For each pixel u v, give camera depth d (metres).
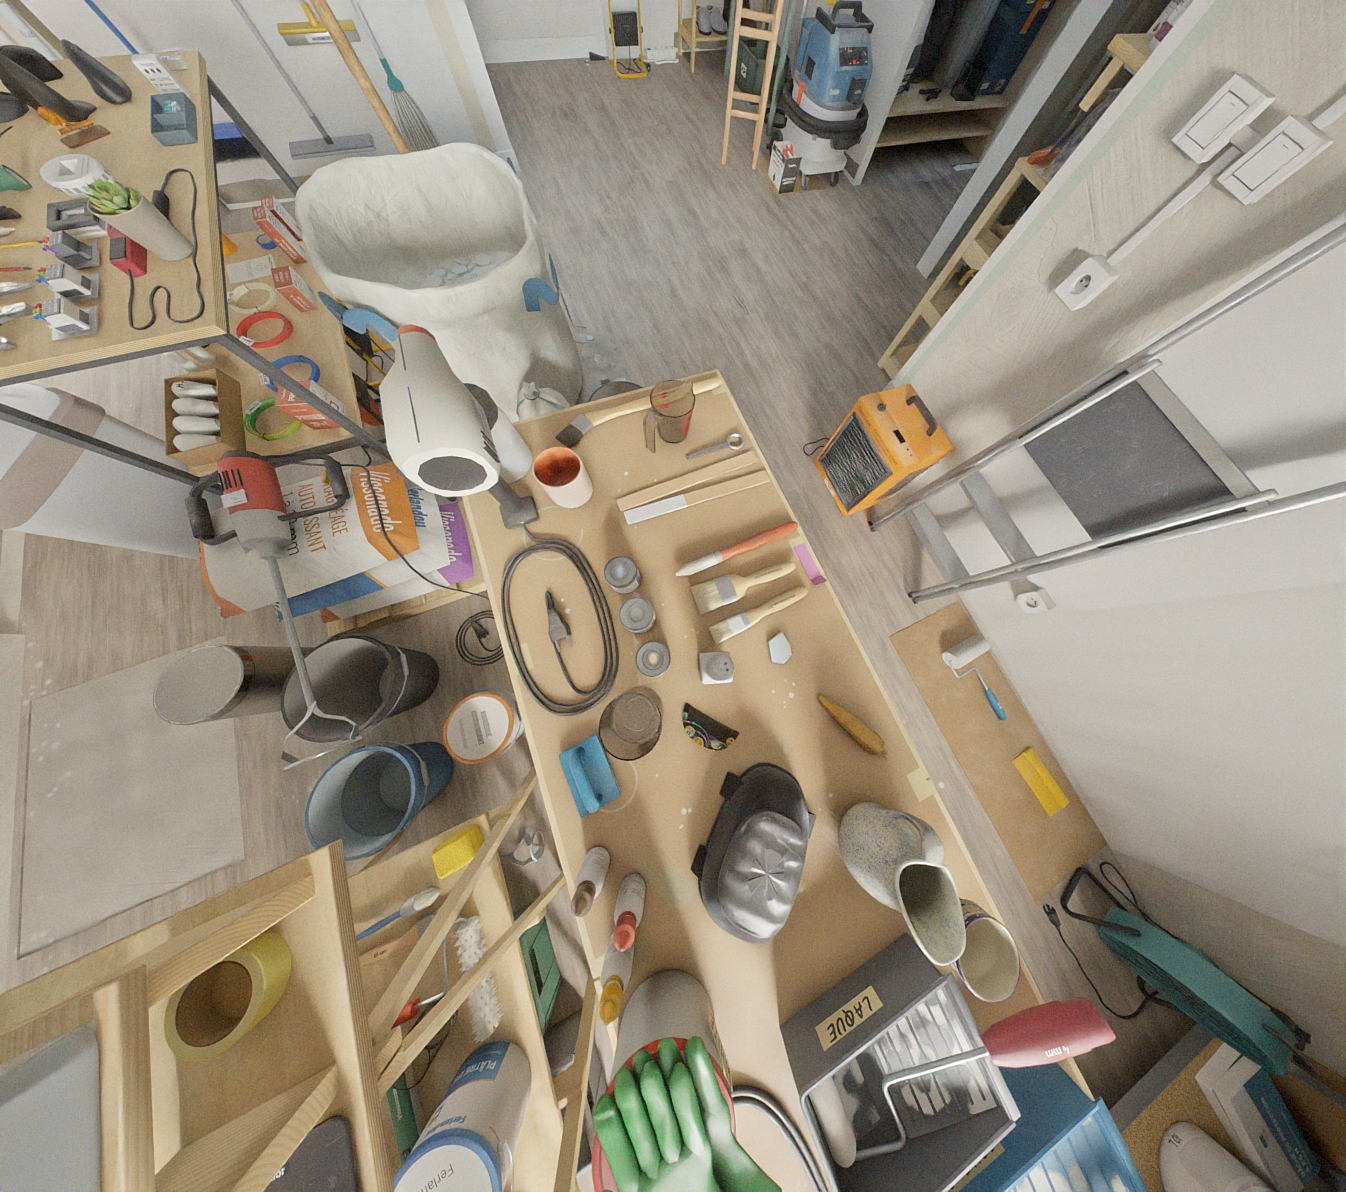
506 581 0.534
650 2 2.230
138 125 0.759
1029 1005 0.447
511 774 1.140
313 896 0.422
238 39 1.330
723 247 1.960
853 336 1.861
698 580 0.564
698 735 0.493
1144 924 1.024
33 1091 0.232
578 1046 0.846
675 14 2.368
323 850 0.438
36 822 0.993
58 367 0.608
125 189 0.590
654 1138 0.297
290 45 1.346
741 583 0.555
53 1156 0.230
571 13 2.207
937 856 0.357
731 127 2.311
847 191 2.233
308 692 0.759
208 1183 0.306
